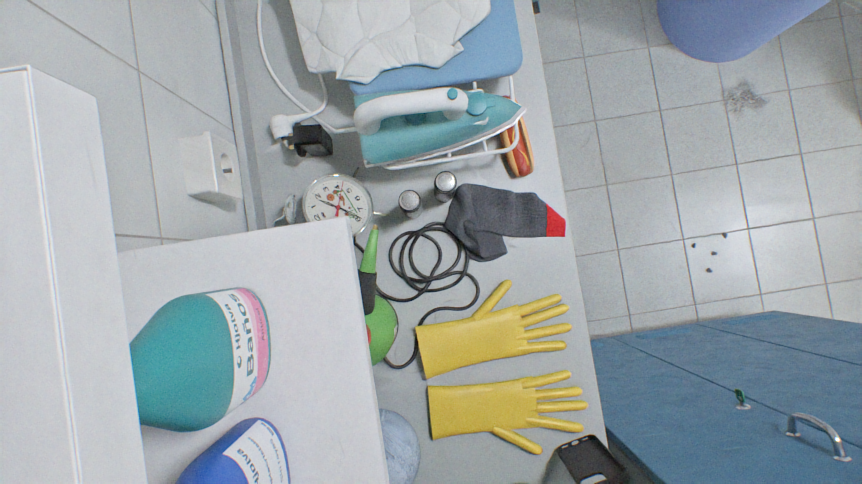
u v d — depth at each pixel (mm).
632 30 1767
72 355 93
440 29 723
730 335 1396
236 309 367
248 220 784
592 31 1767
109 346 103
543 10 1770
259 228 795
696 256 1730
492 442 817
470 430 800
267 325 419
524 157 808
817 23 1767
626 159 1745
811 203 1738
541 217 821
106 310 104
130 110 513
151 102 557
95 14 479
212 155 606
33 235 92
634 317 1720
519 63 746
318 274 431
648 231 1734
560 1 1772
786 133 1749
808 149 1747
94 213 105
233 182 658
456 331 802
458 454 816
